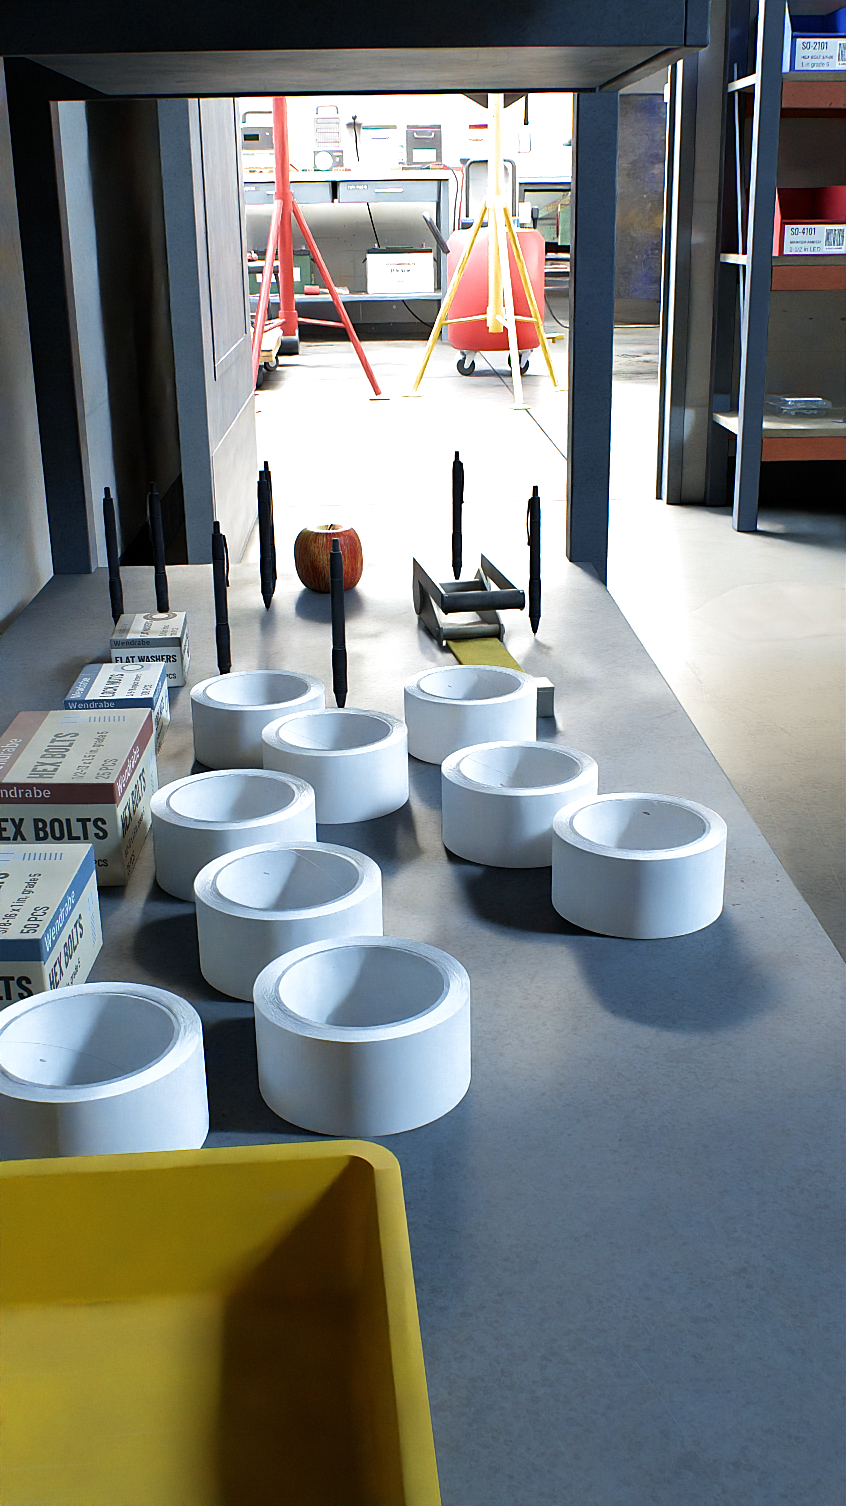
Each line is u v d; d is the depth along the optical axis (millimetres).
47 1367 522
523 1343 534
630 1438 492
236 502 2630
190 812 937
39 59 1147
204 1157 543
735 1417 499
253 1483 472
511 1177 627
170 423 2970
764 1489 470
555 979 789
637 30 1088
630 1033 736
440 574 1671
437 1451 488
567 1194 616
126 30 1075
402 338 7579
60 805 890
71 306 1620
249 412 2955
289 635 1439
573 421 1664
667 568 2647
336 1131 656
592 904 834
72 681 1308
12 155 1548
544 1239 589
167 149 2088
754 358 2823
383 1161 540
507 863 922
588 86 1490
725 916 856
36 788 886
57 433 1647
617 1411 503
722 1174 627
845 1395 508
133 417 2512
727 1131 656
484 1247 585
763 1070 702
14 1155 614
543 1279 567
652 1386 513
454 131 7637
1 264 1631
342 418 4647
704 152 2985
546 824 914
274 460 3874
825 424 2927
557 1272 570
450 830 944
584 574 1661
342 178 7081
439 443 4113
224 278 2524
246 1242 549
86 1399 507
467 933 841
